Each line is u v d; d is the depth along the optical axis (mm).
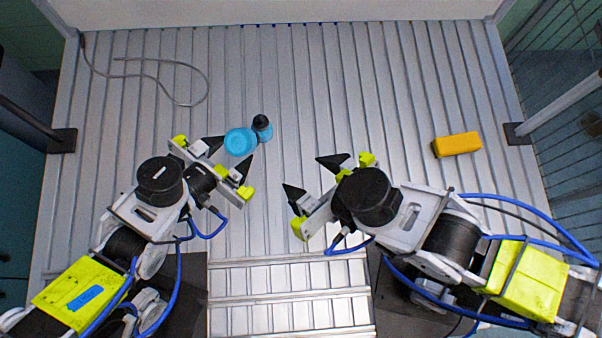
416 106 890
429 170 839
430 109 891
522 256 383
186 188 508
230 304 708
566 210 1700
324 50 932
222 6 873
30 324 370
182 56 901
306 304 734
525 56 1909
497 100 907
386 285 719
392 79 913
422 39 954
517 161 857
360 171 406
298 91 886
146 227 463
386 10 929
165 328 669
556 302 367
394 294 715
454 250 378
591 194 1313
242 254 758
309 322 724
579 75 1944
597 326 360
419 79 915
